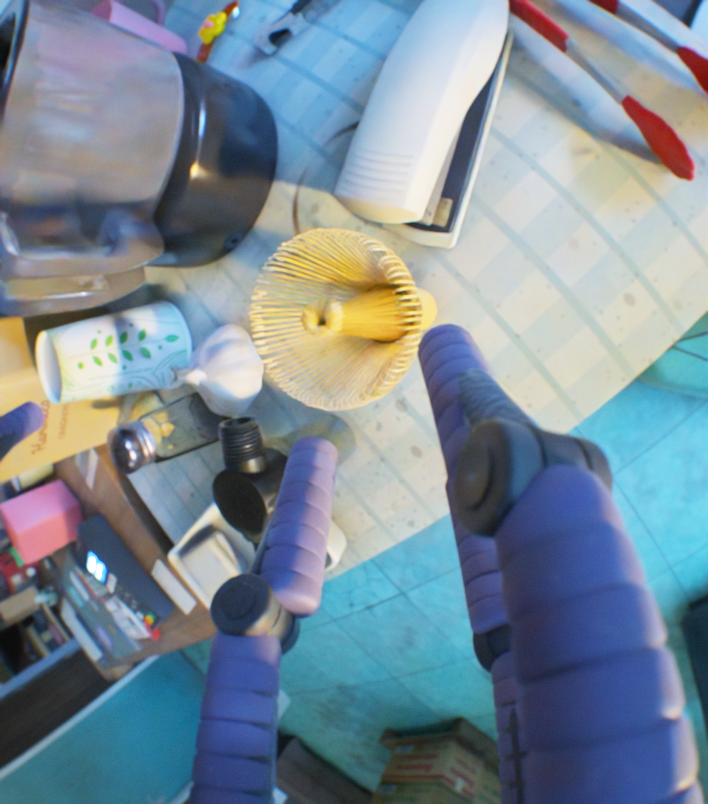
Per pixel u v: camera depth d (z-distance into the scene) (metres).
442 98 0.113
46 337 0.216
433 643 1.192
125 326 0.248
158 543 0.409
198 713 1.999
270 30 0.187
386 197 0.124
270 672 0.054
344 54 0.184
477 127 0.160
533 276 0.175
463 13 0.107
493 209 0.175
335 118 0.199
